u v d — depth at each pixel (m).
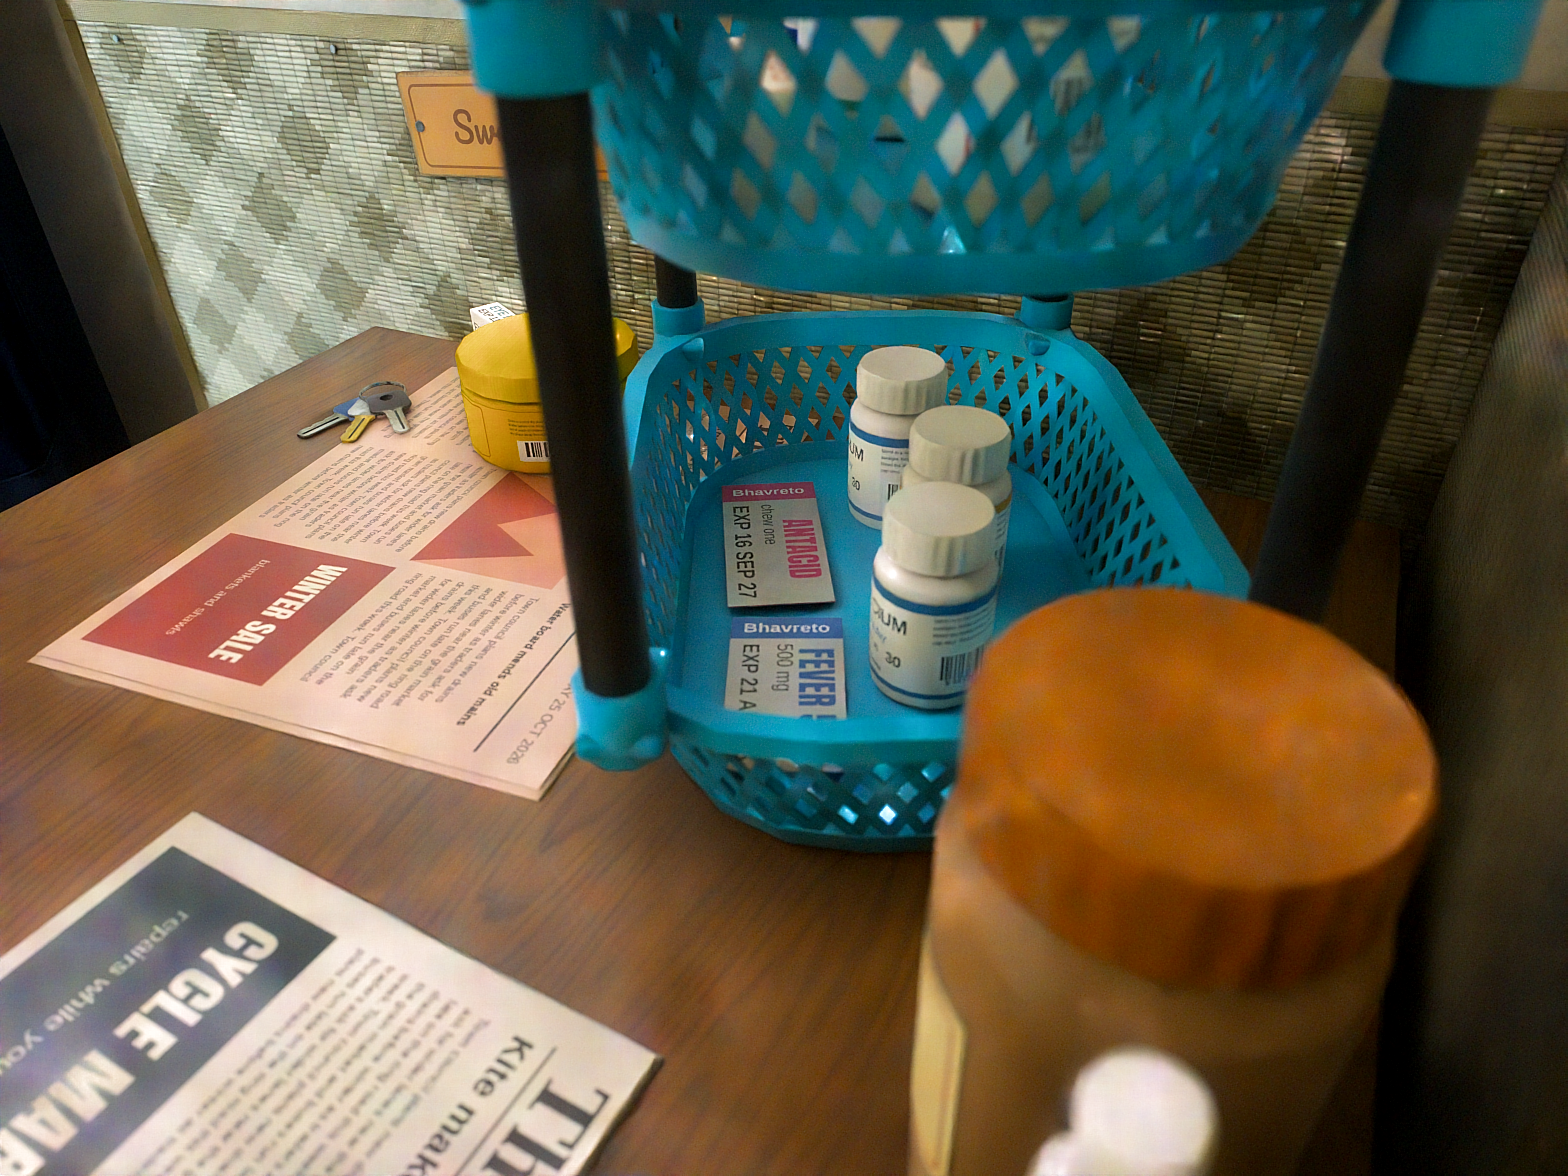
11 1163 0.270
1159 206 0.233
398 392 0.624
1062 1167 0.140
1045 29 0.246
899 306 0.598
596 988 0.312
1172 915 0.153
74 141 0.828
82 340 0.854
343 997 0.308
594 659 0.279
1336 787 0.163
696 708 0.301
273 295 0.812
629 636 0.278
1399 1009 0.348
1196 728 0.174
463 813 0.368
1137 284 0.248
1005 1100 0.194
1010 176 0.224
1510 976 0.255
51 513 0.534
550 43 0.195
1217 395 0.548
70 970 0.316
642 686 0.289
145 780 0.383
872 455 0.478
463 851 0.355
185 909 0.333
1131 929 0.159
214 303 0.846
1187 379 0.550
